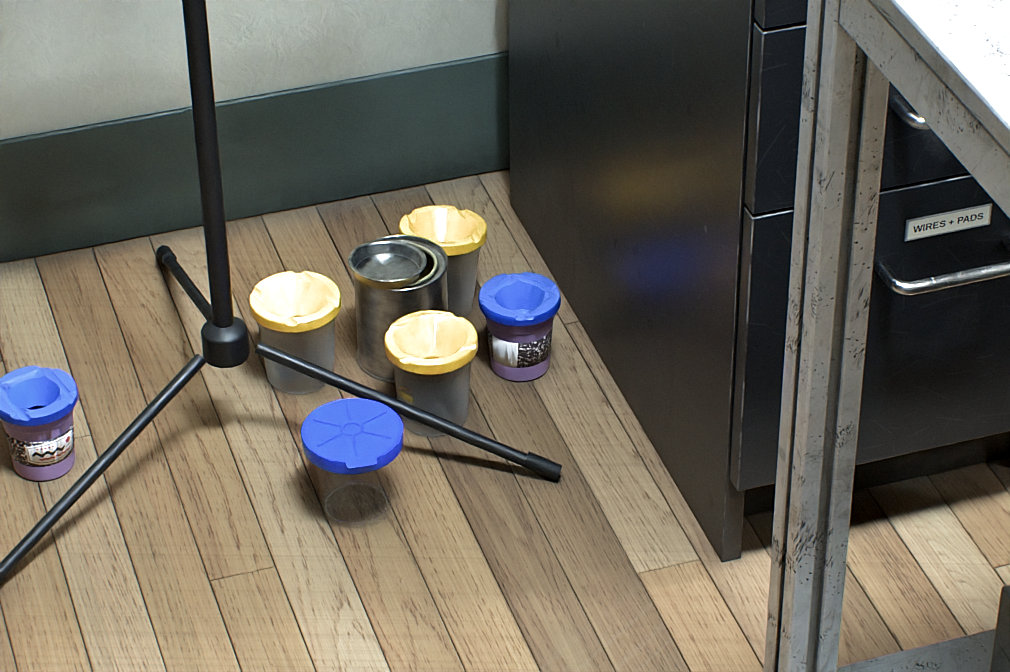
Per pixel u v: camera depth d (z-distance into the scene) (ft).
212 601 7.289
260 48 8.464
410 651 7.120
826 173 5.332
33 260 8.615
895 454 7.266
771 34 6.309
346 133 8.727
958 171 6.744
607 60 7.495
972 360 7.151
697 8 6.685
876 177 5.381
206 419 7.937
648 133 7.267
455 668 7.066
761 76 6.373
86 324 8.329
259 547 7.468
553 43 7.981
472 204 8.850
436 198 8.881
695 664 7.069
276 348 7.637
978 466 7.722
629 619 7.212
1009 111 4.528
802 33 6.336
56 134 8.385
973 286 6.993
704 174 6.884
